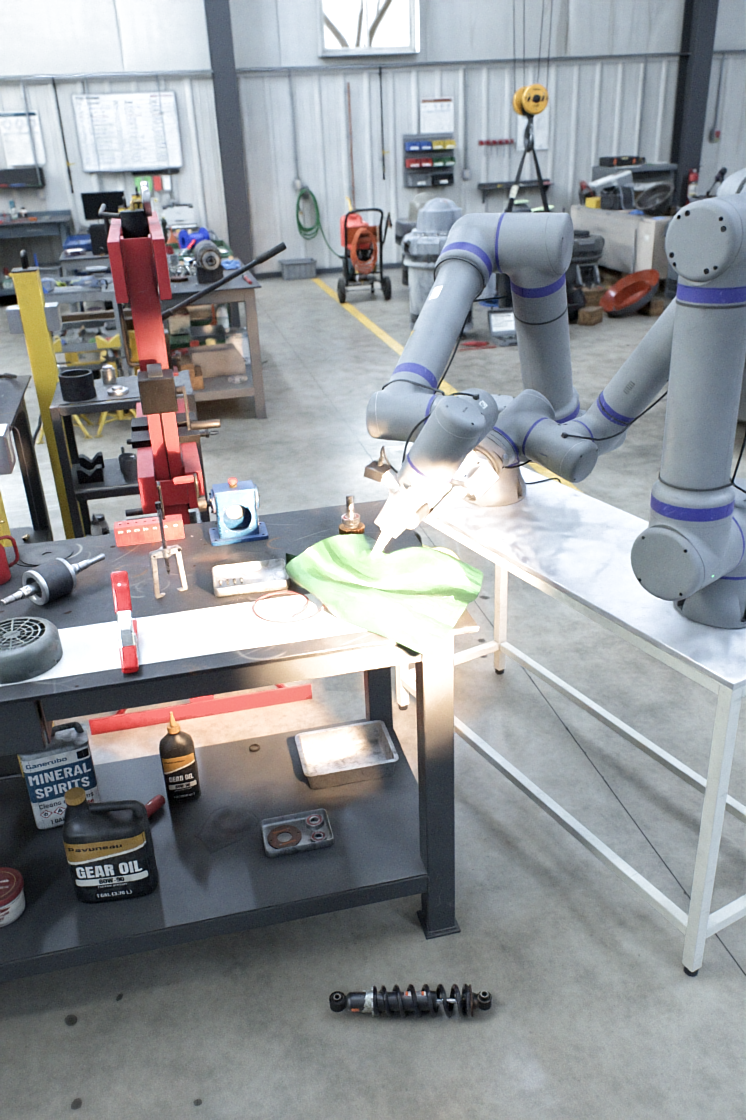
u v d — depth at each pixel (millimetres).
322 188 11765
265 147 11440
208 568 2224
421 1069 1994
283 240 11932
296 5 11011
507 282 8410
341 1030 2086
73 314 7691
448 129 11821
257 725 3148
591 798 2748
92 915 2156
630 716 3108
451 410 1711
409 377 1927
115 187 11243
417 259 7944
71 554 2322
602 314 8755
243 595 2090
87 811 2115
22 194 11050
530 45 11778
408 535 2351
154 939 2115
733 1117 1876
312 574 2014
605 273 10585
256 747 2706
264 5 10936
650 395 2008
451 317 2033
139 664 1838
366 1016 2116
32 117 10738
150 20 10731
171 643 1907
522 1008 2118
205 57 11015
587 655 3463
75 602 2093
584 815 2683
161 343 2669
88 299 6158
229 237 11735
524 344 2335
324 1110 1922
